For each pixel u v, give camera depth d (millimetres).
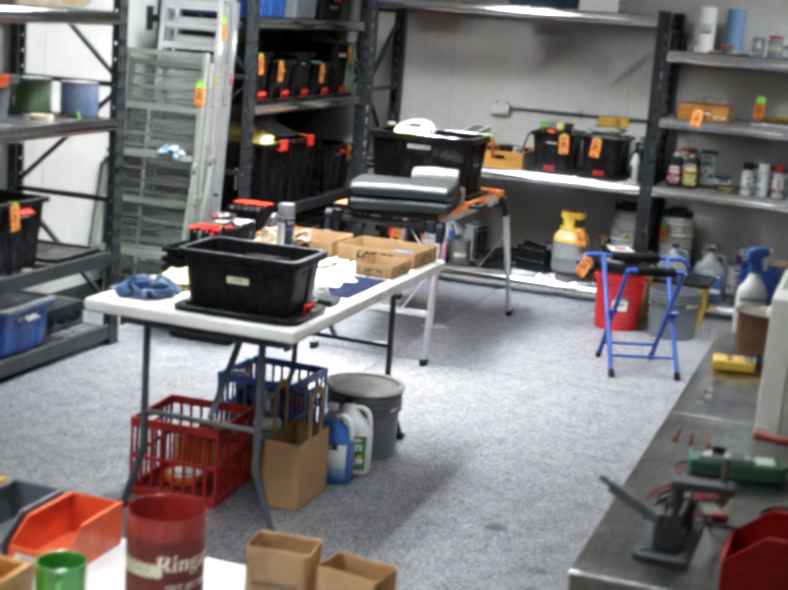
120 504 2466
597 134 8909
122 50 6484
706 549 2240
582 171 8734
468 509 4880
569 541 4650
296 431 4980
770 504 2478
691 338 7810
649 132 8340
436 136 7279
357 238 5585
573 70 9067
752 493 2530
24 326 6099
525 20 9120
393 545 4502
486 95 9300
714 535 2236
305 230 5435
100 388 6008
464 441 5651
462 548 4520
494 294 8666
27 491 2539
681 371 7073
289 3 8297
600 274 7892
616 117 8641
